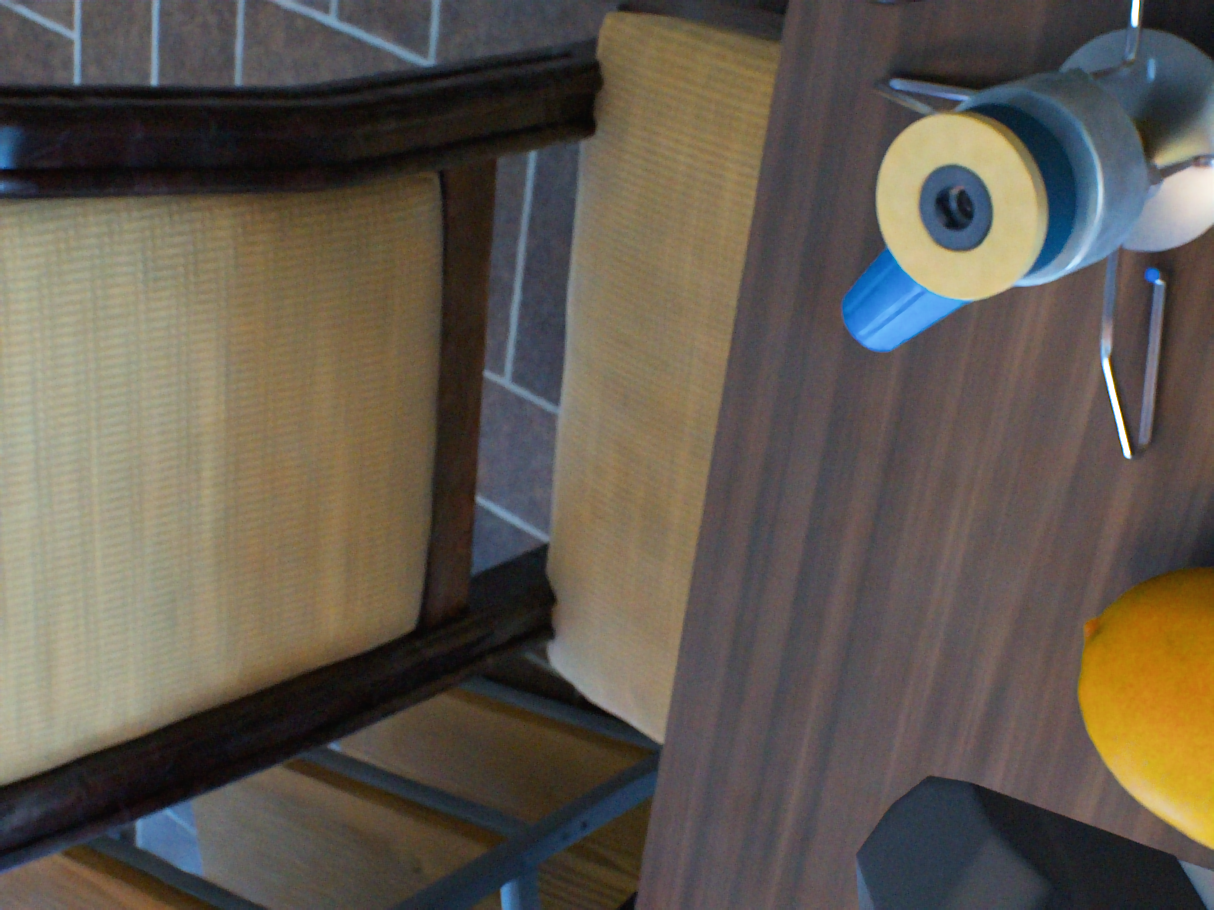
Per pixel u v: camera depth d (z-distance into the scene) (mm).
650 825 804
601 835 1914
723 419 717
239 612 1083
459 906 1652
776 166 670
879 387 668
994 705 674
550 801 1949
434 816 1775
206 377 1010
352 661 1150
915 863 75
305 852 1904
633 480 1156
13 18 2285
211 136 945
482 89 1046
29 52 2284
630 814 1878
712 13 1124
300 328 1030
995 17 601
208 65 2079
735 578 735
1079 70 519
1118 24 576
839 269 665
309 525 1087
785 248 677
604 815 1773
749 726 752
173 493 1027
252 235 994
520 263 1861
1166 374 597
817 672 722
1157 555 617
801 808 746
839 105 647
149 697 1072
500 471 1960
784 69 657
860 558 694
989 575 660
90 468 992
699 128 1055
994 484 649
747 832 769
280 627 1105
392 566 1137
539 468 1922
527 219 1838
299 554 1091
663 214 1084
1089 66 558
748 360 702
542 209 1822
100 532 1010
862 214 653
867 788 722
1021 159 476
